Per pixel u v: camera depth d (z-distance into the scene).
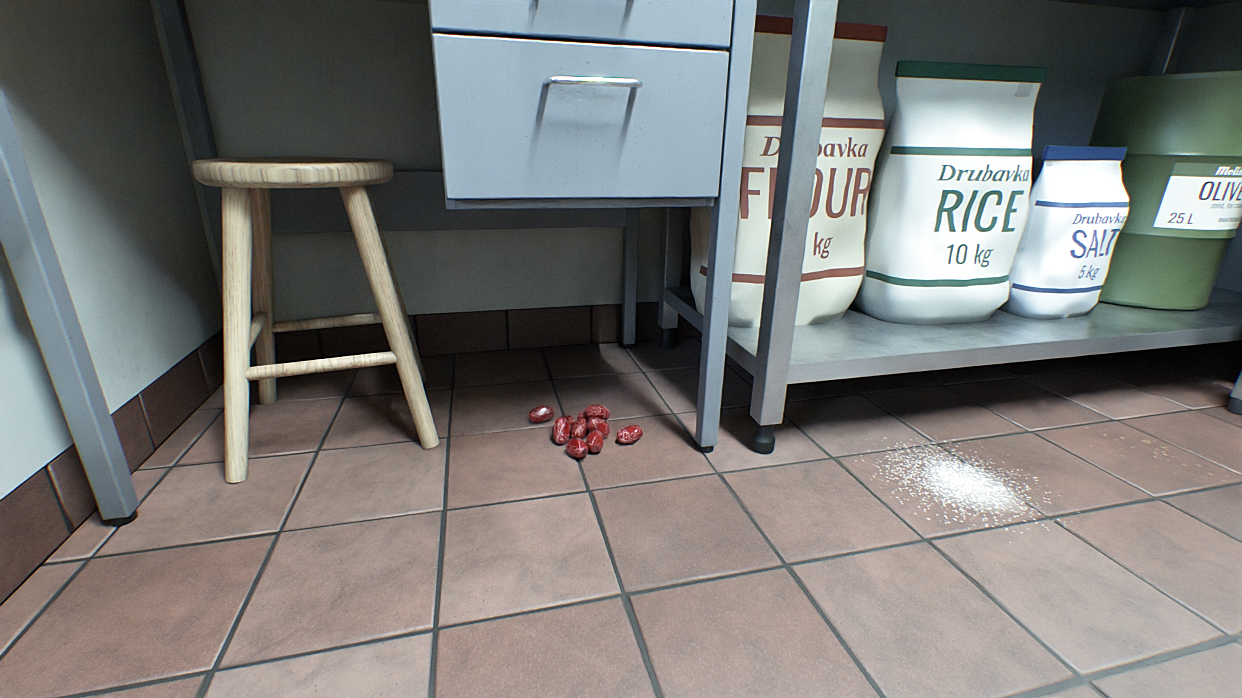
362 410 1.046
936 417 1.059
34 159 0.688
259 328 0.911
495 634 0.579
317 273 1.185
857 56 0.999
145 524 0.732
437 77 0.639
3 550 0.608
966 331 1.042
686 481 0.845
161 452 0.896
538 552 0.695
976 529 0.755
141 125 0.918
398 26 1.071
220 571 0.657
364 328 1.248
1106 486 0.853
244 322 0.790
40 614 0.596
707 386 0.876
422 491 0.810
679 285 1.324
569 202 0.741
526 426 0.998
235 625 0.587
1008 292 1.106
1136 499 0.825
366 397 1.098
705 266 1.042
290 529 0.730
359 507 0.772
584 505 0.786
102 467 0.695
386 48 1.079
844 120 0.962
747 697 0.518
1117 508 0.801
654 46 0.733
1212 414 1.092
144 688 0.516
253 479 0.831
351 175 0.783
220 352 1.136
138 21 0.931
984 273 1.053
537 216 1.217
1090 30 1.445
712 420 0.901
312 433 0.961
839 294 1.060
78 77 0.777
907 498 0.814
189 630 0.578
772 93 0.926
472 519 0.752
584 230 1.295
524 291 1.309
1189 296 1.188
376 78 1.091
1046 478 0.871
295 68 1.054
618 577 0.661
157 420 0.906
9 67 0.661
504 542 0.711
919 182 0.992
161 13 0.944
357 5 1.044
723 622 0.598
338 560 0.675
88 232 0.775
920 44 1.344
